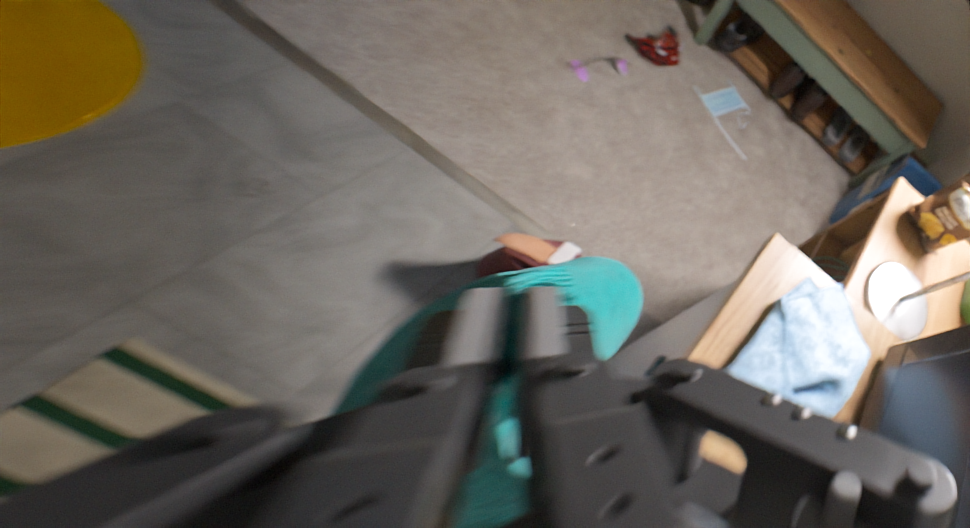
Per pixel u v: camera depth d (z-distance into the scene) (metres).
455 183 1.235
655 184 1.581
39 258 0.819
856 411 0.661
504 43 1.458
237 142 1.021
